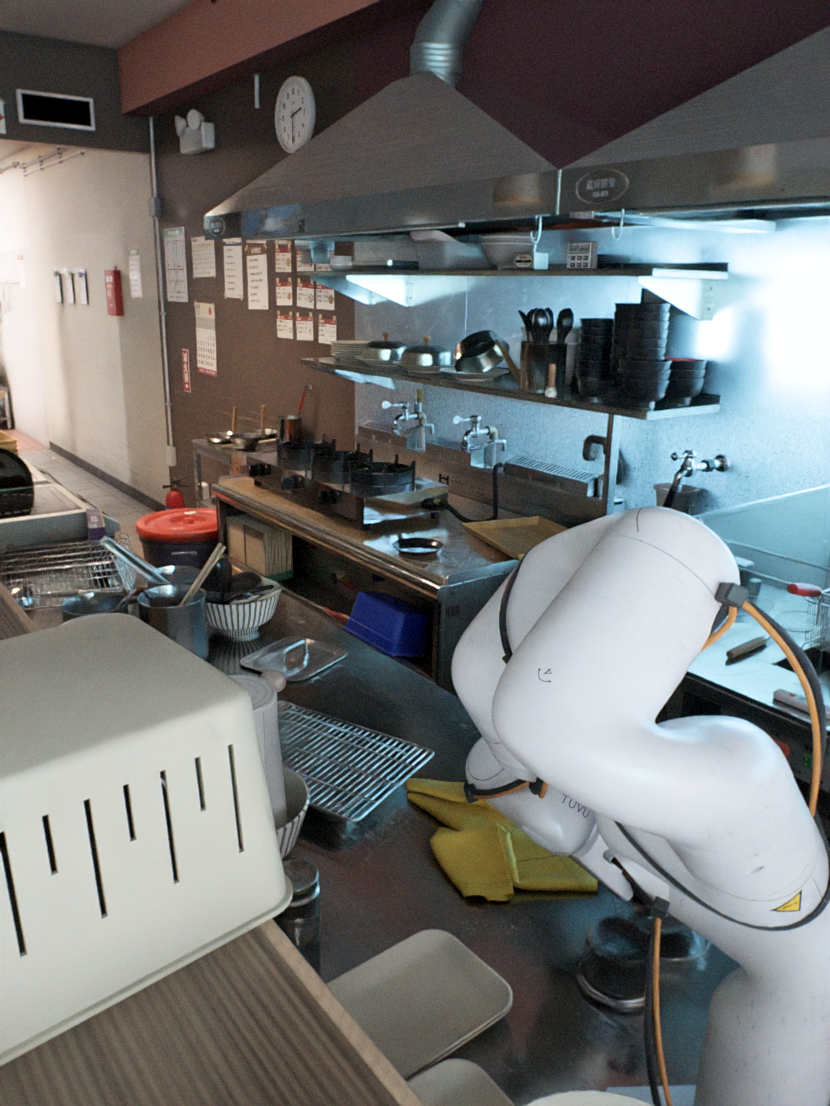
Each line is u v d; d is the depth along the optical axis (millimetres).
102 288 6065
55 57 4558
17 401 8803
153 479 5837
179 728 503
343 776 1308
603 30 2335
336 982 887
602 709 437
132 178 5279
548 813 756
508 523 2650
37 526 2280
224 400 4706
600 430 2578
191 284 4814
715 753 443
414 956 942
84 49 4632
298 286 3867
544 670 451
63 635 620
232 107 4101
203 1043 468
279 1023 483
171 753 501
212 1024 481
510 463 2819
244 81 3968
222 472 4884
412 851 1138
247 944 541
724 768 438
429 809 1209
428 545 2436
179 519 3696
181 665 575
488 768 832
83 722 498
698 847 468
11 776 443
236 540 3212
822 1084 610
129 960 500
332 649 1751
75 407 7099
